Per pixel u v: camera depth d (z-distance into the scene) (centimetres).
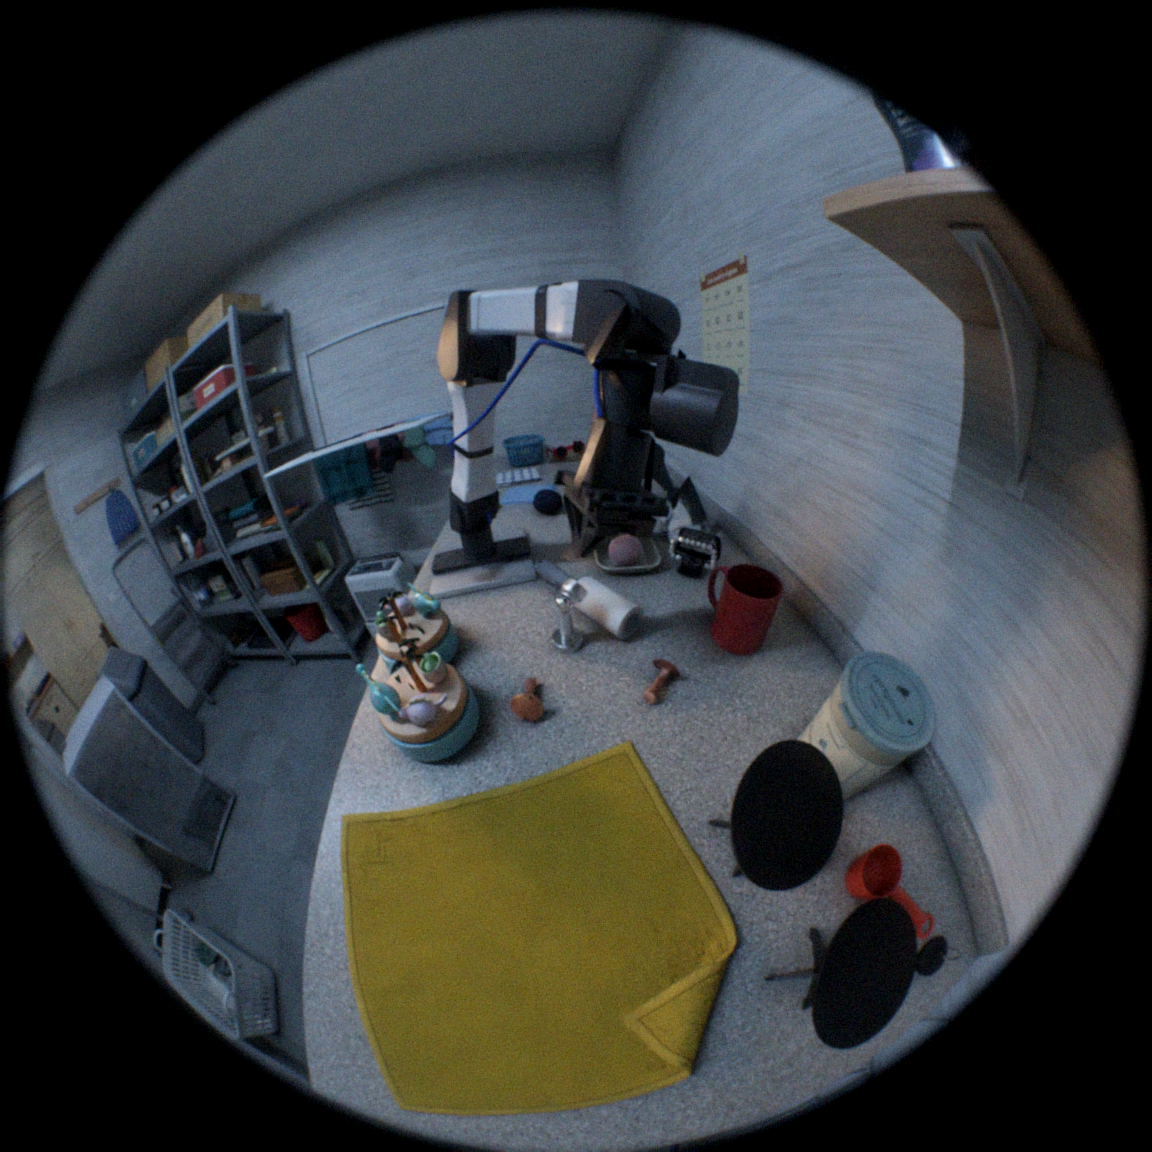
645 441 25.4
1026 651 8.2
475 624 48.8
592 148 51.6
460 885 19.4
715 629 41.8
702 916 15.9
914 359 15.8
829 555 38.7
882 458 25.5
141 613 76.9
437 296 95.8
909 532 23.6
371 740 31.8
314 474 133.0
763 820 16.0
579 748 31.5
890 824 16.5
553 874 20.7
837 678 33.7
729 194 26.4
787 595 48.1
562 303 20.6
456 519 53.4
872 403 24.4
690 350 67.8
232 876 45.2
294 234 51.2
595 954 14.3
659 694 36.4
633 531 27.5
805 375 34.4
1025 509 7.9
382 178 45.6
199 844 42.4
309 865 66.1
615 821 24.6
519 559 61.0
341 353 101.2
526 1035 7.5
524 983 12.0
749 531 60.1
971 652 15.2
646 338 20.0
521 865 21.4
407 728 27.8
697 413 19.3
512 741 32.5
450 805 26.1
